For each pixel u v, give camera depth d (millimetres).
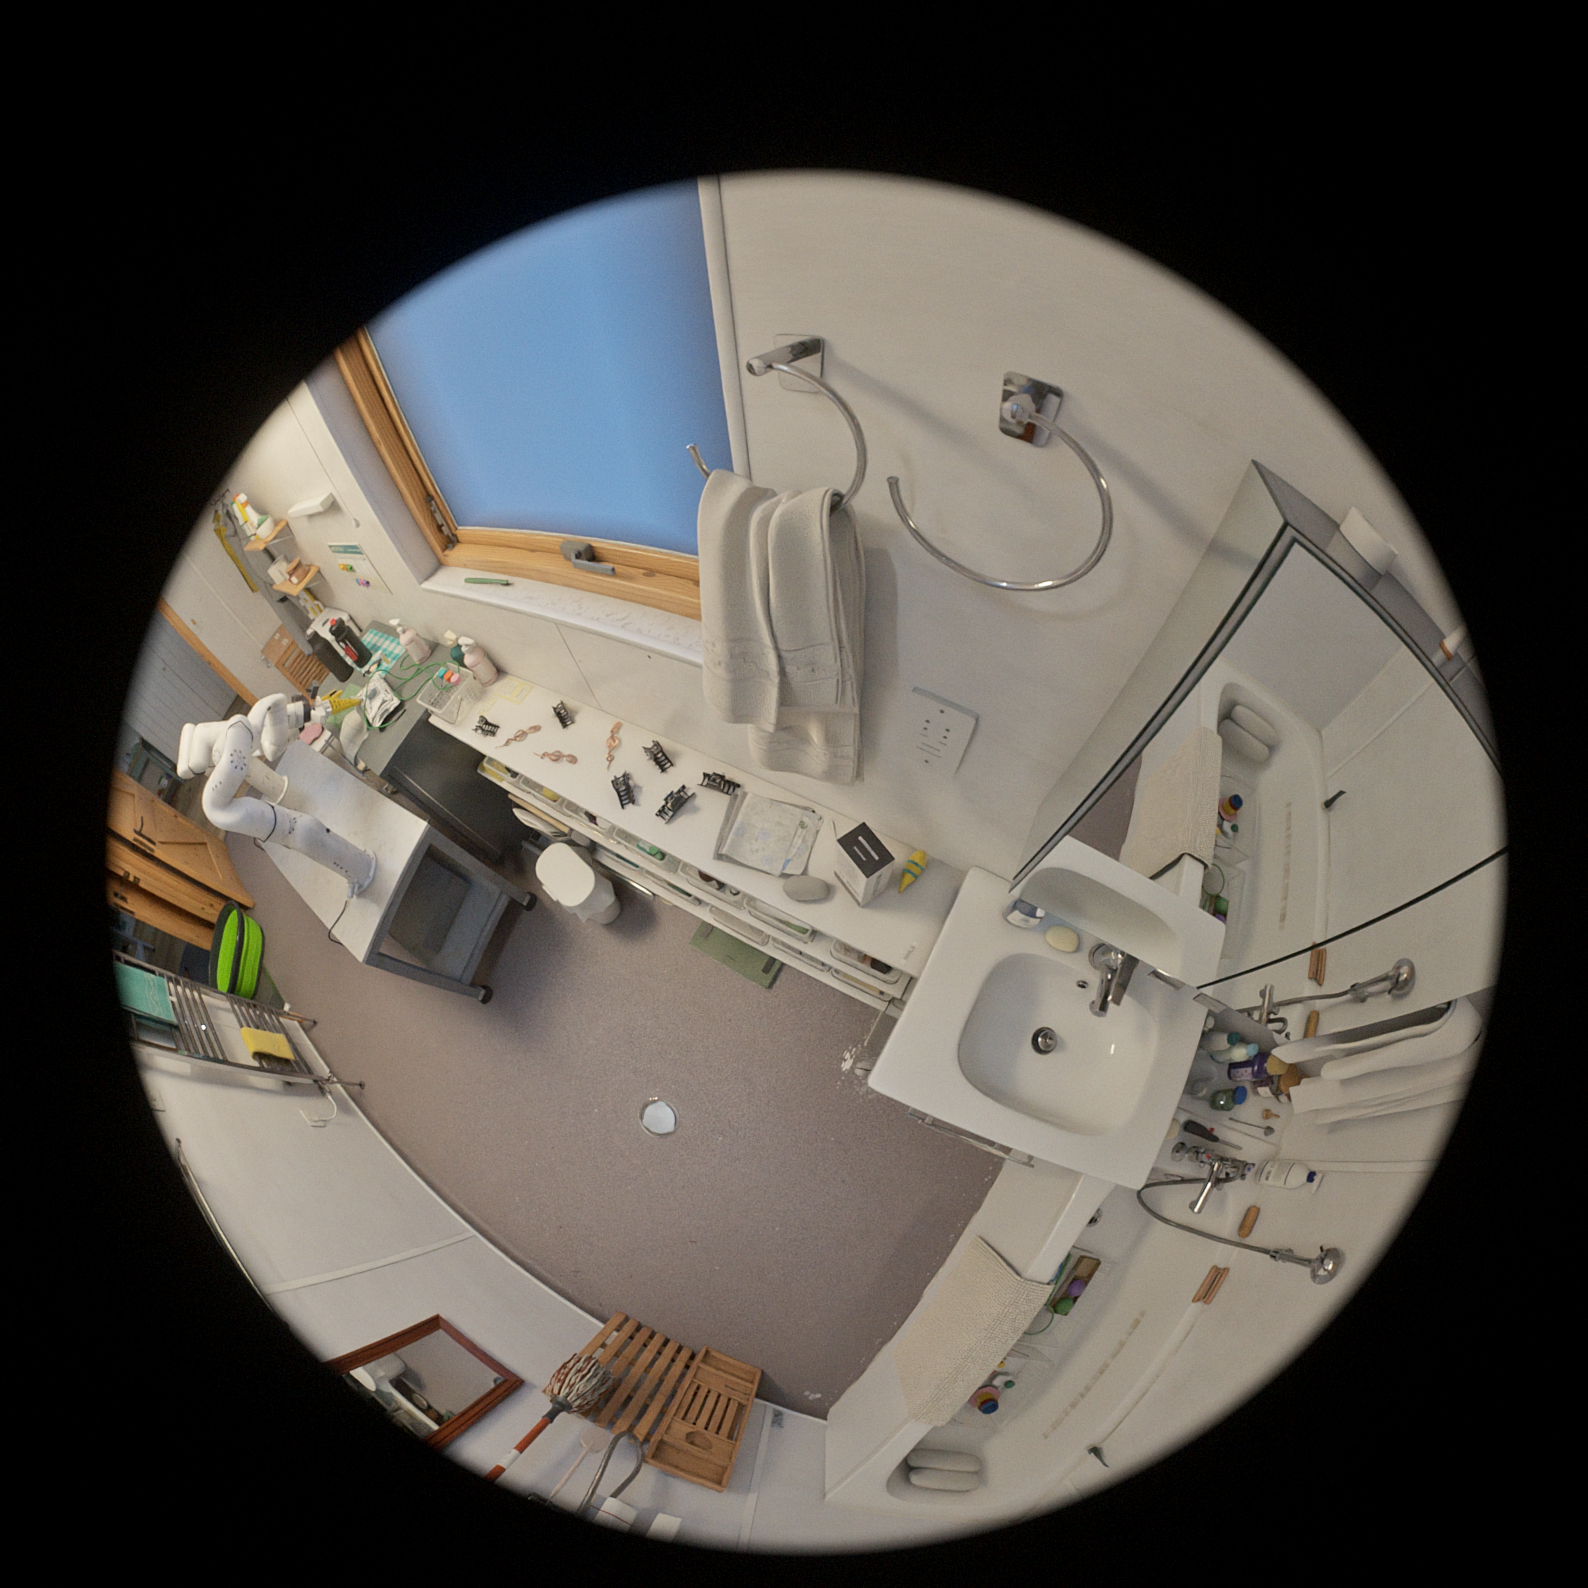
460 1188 1439
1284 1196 768
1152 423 216
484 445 647
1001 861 917
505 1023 1682
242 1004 1171
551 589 920
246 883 1920
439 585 980
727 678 560
